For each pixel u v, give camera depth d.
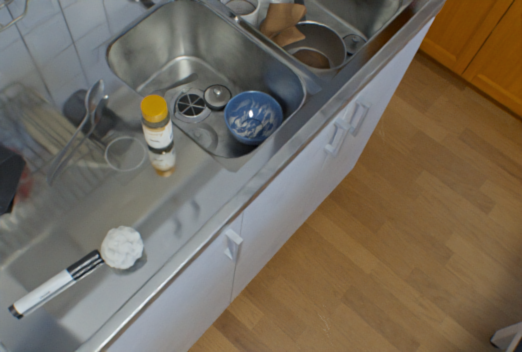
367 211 1.826
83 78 0.900
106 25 0.953
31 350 0.708
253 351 1.594
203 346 1.588
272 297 1.669
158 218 0.802
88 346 0.712
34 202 0.797
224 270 1.076
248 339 1.607
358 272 1.728
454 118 2.026
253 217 0.961
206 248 0.812
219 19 0.996
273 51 0.960
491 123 2.029
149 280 0.757
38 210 0.792
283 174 0.924
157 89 1.082
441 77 2.107
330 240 1.768
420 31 1.069
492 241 1.816
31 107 0.867
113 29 0.950
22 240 0.771
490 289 1.741
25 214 0.788
